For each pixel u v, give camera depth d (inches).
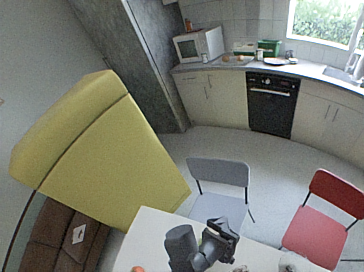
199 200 42.93
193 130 70.11
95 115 15.98
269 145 65.62
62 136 13.78
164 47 27.16
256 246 28.62
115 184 31.42
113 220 38.14
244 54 33.34
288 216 59.79
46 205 33.76
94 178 25.01
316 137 56.16
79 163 19.68
